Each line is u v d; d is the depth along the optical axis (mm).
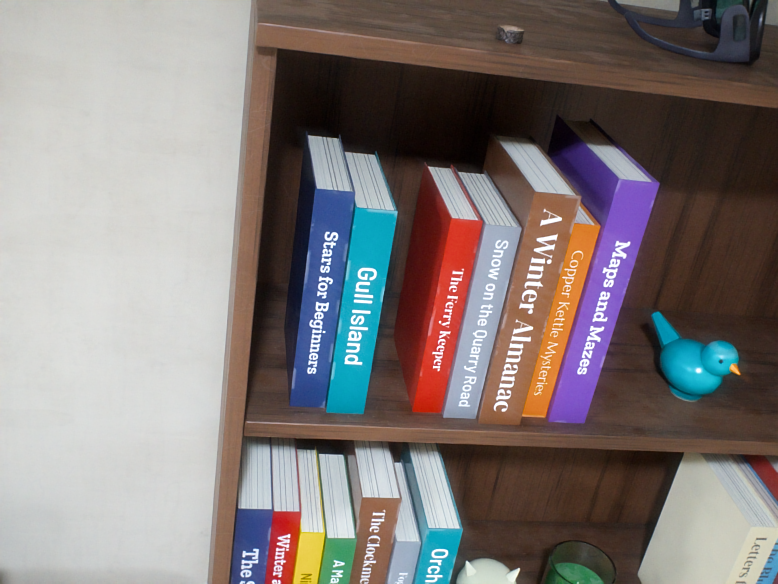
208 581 1083
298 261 802
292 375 785
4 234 948
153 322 1024
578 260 762
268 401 797
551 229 728
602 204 750
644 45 711
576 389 822
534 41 656
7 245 955
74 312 1004
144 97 898
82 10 850
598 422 848
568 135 835
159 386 1068
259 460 898
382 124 924
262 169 641
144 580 1217
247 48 888
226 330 1003
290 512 857
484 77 914
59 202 939
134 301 1008
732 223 1041
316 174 733
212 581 832
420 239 833
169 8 860
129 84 890
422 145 941
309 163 760
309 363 776
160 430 1099
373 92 906
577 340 795
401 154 943
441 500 917
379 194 743
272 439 954
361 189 747
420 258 827
